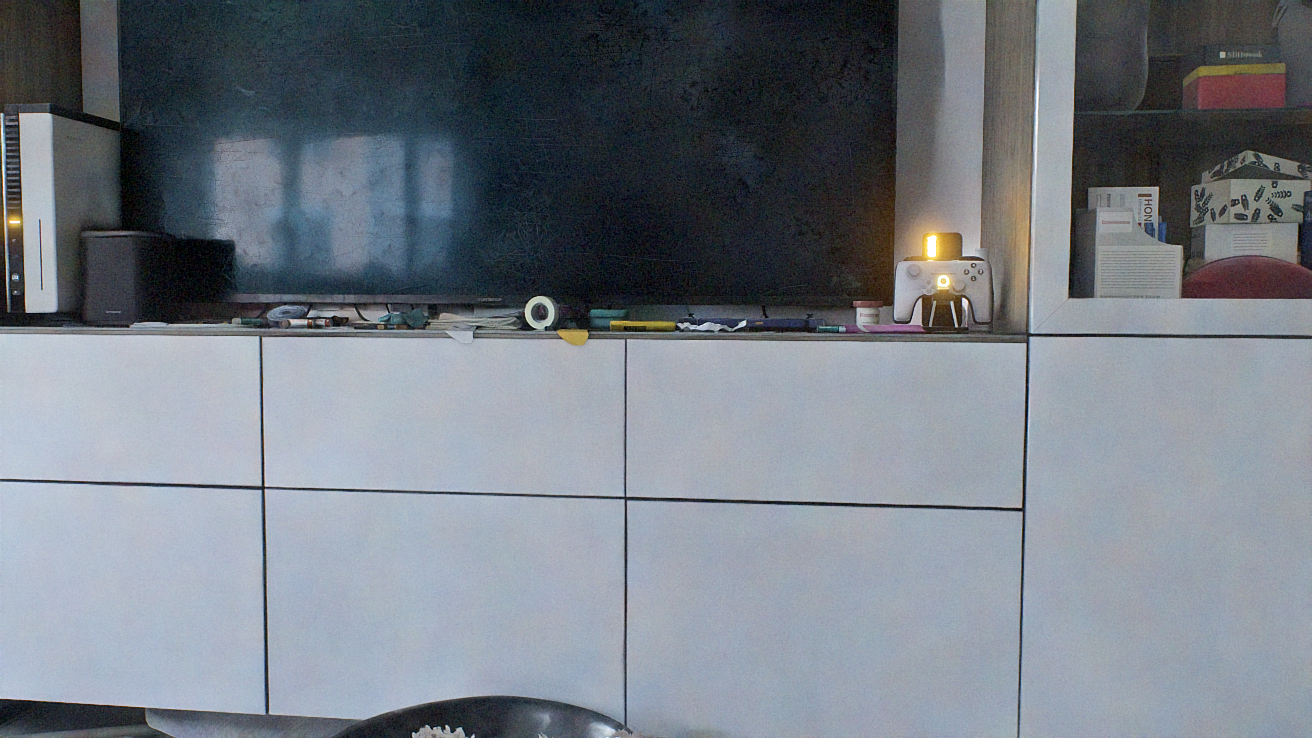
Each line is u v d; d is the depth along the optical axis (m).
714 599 1.627
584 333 1.625
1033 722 1.574
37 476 1.766
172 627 1.750
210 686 1.748
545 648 1.668
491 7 1.890
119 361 1.733
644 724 1.654
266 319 1.904
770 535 1.610
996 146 1.803
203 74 1.969
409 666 1.700
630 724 1.657
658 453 1.625
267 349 1.698
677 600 1.635
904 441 1.575
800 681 1.617
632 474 1.632
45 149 1.833
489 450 1.660
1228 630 1.530
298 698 1.728
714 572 1.625
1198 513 1.525
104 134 1.970
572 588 1.656
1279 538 1.513
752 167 1.847
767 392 1.597
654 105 1.863
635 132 1.870
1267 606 1.521
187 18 1.967
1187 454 1.522
